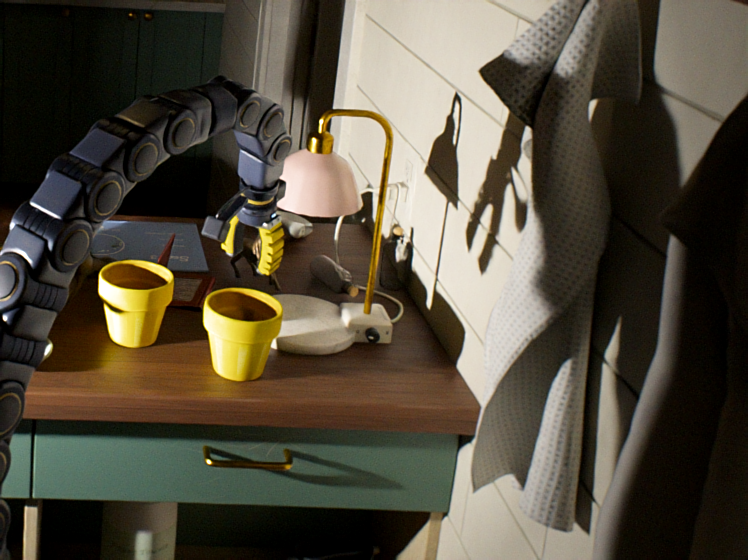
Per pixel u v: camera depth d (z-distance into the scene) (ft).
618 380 3.489
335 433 4.817
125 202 14.864
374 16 6.569
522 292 3.558
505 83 3.495
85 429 4.777
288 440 4.822
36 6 13.794
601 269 3.622
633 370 3.401
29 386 4.551
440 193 5.232
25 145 14.391
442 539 5.046
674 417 2.702
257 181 4.120
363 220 6.616
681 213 2.550
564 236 3.445
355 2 6.796
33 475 4.922
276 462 4.727
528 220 3.560
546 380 3.821
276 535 6.033
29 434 4.777
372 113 4.846
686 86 3.170
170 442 4.809
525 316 3.558
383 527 5.774
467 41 4.957
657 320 3.274
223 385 4.643
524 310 3.561
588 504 3.665
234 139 12.391
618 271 3.511
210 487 4.886
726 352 2.580
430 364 4.924
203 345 4.970
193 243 6.077
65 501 5.929
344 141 7.055
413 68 5.744
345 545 5.605
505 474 4.040
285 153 4.064
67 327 5.066
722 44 3.008
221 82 3.784
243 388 4.628
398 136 5.960
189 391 4.581
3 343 3.195
